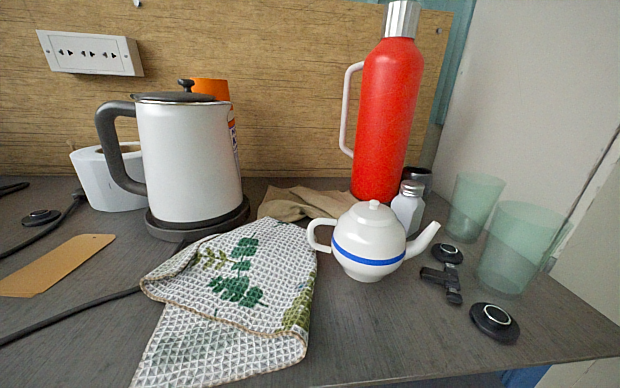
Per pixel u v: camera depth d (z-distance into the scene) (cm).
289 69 55.7
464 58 59.7
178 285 28.4
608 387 66.0
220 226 39.0
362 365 22.1
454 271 33.2
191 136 33.7
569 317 28.2
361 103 48.9
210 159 36.3
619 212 36.4
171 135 32.8
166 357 21.5
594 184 34.5
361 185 53.7
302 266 32.2
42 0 45.6
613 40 32.2
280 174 66.8
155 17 48.7
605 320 28.1
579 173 36.1
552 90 39.7
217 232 39.0
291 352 22.5
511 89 47.1
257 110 58.8
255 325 24.7
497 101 50.3
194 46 51.6
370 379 21.1
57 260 32.4
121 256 34.0
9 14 45.9
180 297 27.0
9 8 45.5
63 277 30.0
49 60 46.8
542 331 26.3
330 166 67.5
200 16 49.5
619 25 31.6
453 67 62.6
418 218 42.2
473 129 56.9
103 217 43.3
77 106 53.8
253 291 28.3
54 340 22.8
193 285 28.6
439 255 36.8
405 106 45.3
